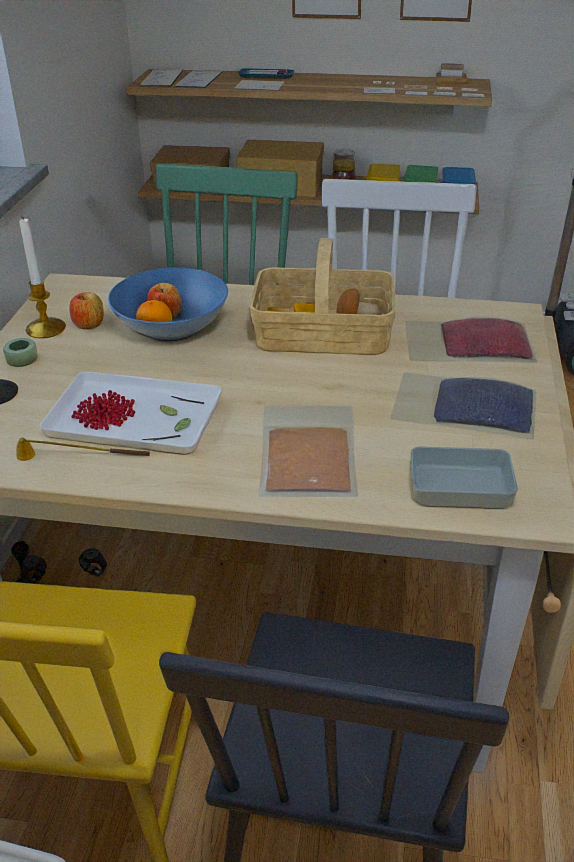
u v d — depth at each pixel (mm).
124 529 2438
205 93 2770
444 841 1235
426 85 2784
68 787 1793
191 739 1886
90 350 1809
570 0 2669
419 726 976
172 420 1594
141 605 1608
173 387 1667
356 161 3090
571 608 1412
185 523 1509
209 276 1908
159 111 3090
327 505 1403
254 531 1494
